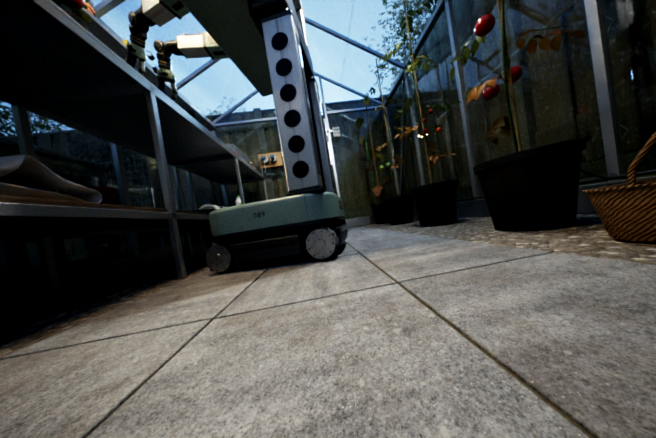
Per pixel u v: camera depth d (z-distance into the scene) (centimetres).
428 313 26.0
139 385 21.2
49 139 244.6
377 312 28.4
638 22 73.1
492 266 38.8
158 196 155.0
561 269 32.5
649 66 72.3
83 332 38.5
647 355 15.1
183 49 105.7
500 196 70.4
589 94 86.2
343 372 18.4
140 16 91.2
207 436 14.4
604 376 14.0
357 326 25.6
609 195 40.5
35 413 19.2
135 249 117.2
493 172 70.3
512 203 67.7
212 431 14.7
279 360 21.4
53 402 20.4
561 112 96.5
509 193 67.6
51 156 103.7
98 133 104.7
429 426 12.8
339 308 31.5
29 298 73.0
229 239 82.7
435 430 12.5
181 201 158.0
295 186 71.9
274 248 71.8
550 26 95.3
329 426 13.8
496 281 31.9
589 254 37.5
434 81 181.7
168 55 109.3
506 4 110.4
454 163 174.8
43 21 53.7
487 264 40.7
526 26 106.3
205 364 22.8
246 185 265.9
